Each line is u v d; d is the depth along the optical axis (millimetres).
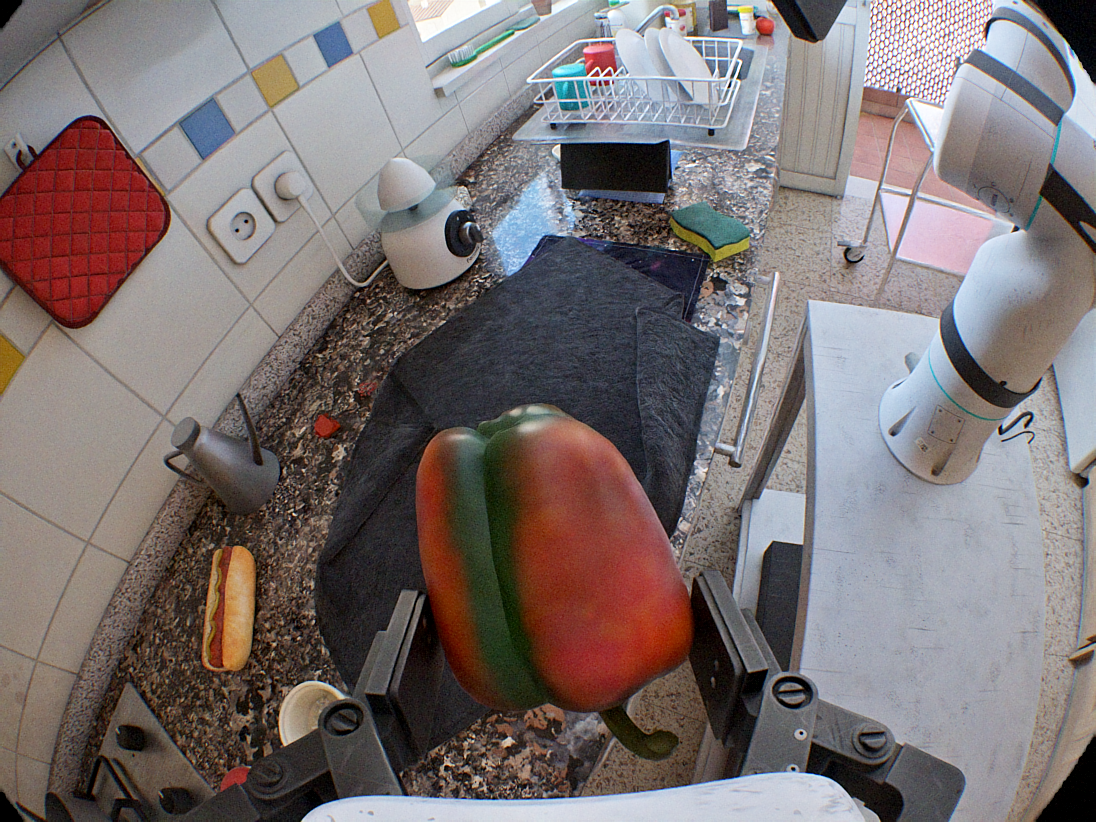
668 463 441
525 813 60
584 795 960
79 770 368
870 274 1629
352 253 744
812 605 418
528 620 104
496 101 968
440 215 635
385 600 448
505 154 922
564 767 331
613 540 106
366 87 658
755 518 1118
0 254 266
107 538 465
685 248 633
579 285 630
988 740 266
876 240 1723
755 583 1031
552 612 102
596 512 108
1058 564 845
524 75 1028
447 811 61
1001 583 352
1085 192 149
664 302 578
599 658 99
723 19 1189
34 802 252
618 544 106
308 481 561
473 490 118
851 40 1296
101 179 348
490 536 115
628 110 942
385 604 446
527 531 107
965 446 392
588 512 108
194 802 341
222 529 552
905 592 392
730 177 711
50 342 364
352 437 583
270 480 560
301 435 608
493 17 940
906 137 2138
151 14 322
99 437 443
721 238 592
